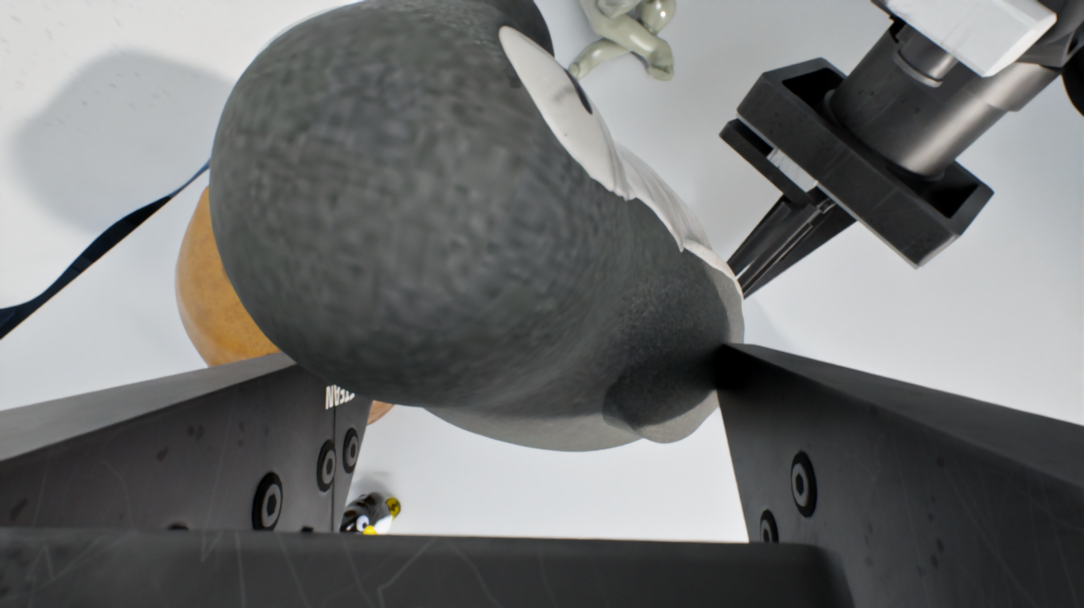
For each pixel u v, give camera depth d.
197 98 0.442
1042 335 0.369
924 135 0.243
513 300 0.060
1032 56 0.207
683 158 0.424
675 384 0.109
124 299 0.471
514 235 0.057
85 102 0.385
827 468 0.077
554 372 0.083
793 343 0.390
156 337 0.460
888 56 0.243
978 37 0.170
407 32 0.058
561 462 0.398
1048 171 0.386
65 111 0.380
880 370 0.379
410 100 0.055
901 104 0.241
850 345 0.384
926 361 0.376
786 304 0.395
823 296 0.392
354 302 0.057
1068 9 0.177
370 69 0.056
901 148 0.248
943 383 0.372
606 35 0.412
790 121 0.259
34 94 0.361
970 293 0.379
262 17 0.438
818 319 0.390
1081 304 0.369
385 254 0.055
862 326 0.385
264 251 0.058
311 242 0.056
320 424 0.102
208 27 0.414
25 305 0.919
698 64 0.435
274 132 0.057
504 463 0.403
